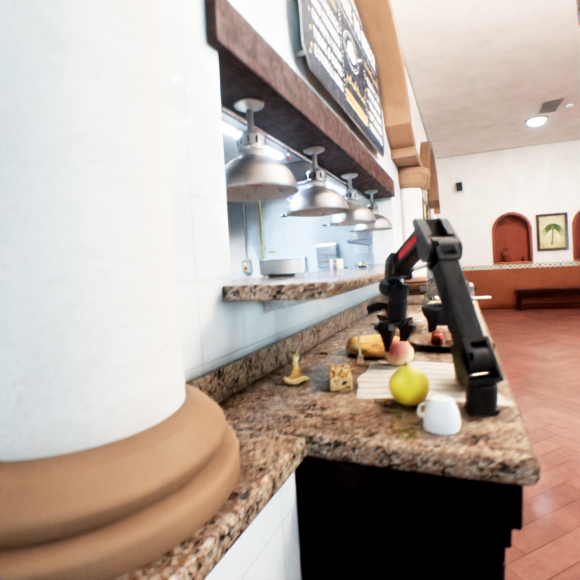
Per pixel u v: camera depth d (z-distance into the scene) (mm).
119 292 436
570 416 2633
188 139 877
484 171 8304
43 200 386
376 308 1177
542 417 2667
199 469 466
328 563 750
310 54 1489
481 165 8321
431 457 613
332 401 880
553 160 7703
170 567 367
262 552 543
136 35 463
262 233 5985
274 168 1240
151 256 481
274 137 1684
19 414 383
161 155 518
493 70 4563
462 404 798
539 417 2673
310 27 1505
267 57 1197
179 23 853
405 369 800
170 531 393
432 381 967
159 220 503
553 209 7777
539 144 7791
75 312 403
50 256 390
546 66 4464
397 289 1113
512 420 696
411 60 4289
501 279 8320
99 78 418
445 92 5184
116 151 435
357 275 1170
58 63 389
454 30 3702
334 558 744
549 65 4439
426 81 4835
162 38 800
